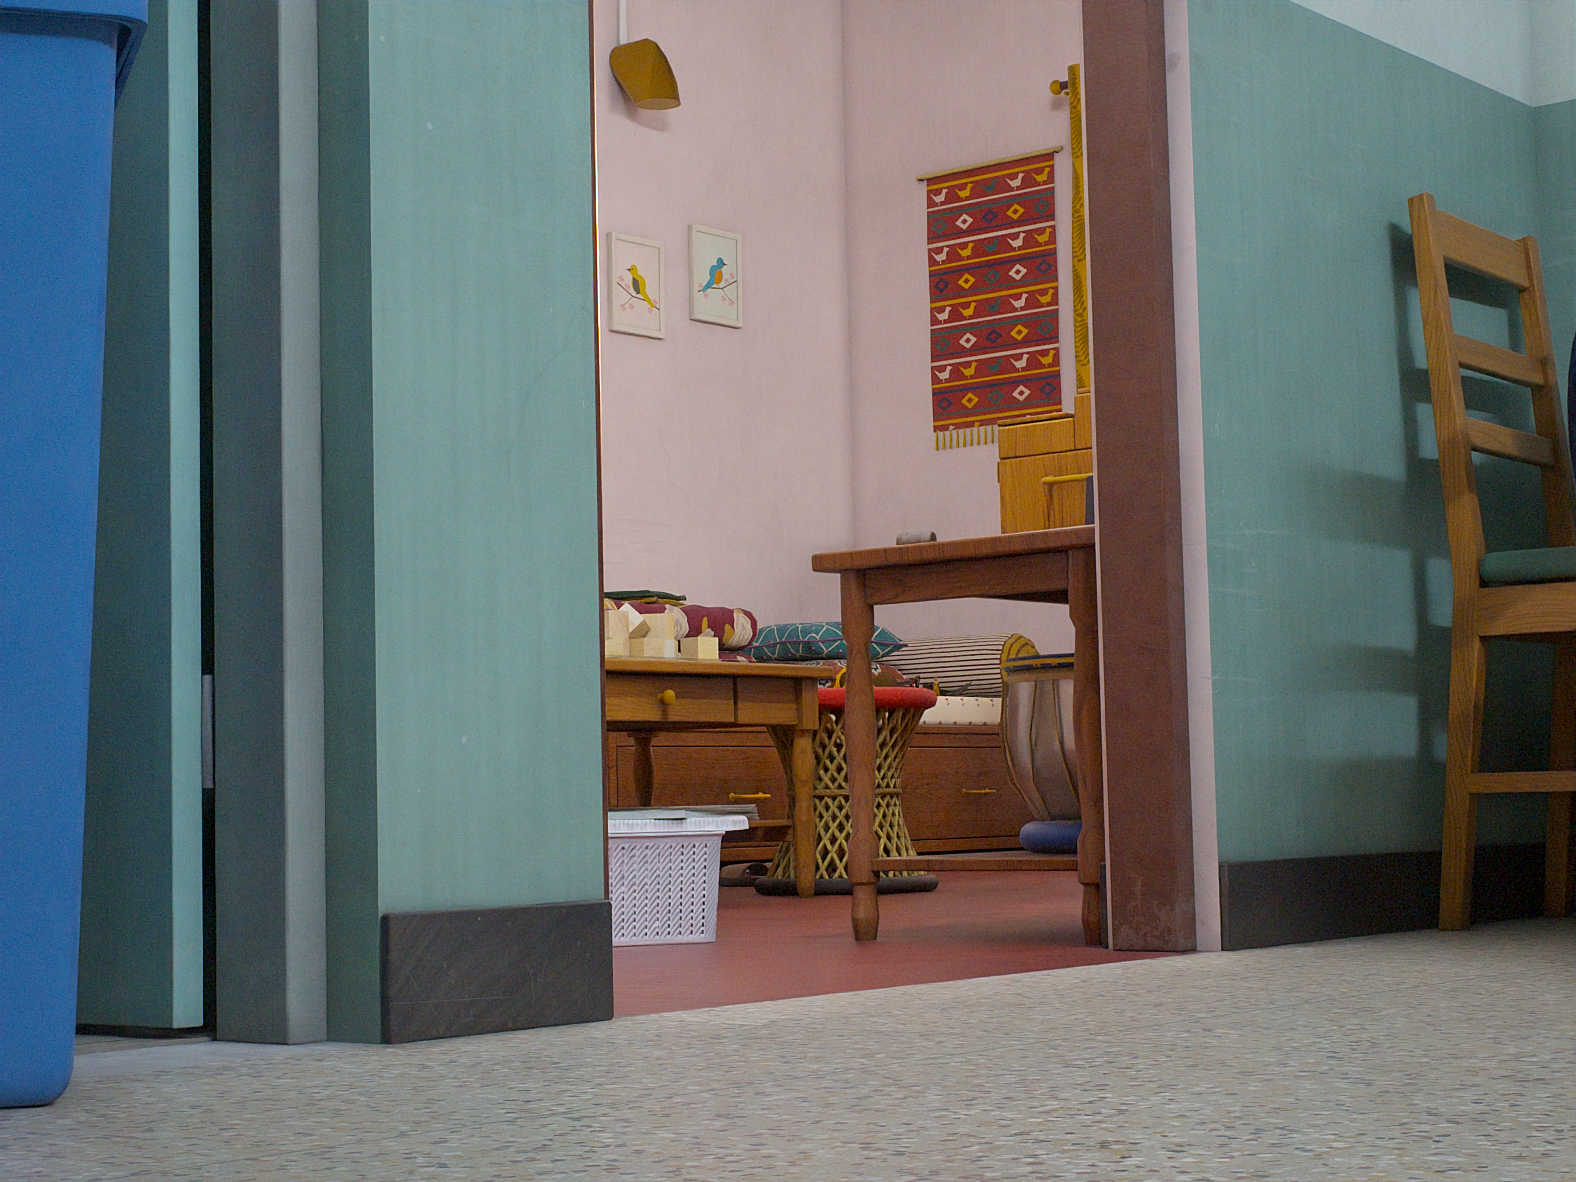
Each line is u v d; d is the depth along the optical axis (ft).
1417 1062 5.639
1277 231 10.503
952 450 24.584
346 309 6.876
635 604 20.442
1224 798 9.894
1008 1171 4.132
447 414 6.990
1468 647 10.840
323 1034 6.779
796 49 25.125
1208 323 10.042
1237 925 9.827
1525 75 12.437
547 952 7.082
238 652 6.890
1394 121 11.358
